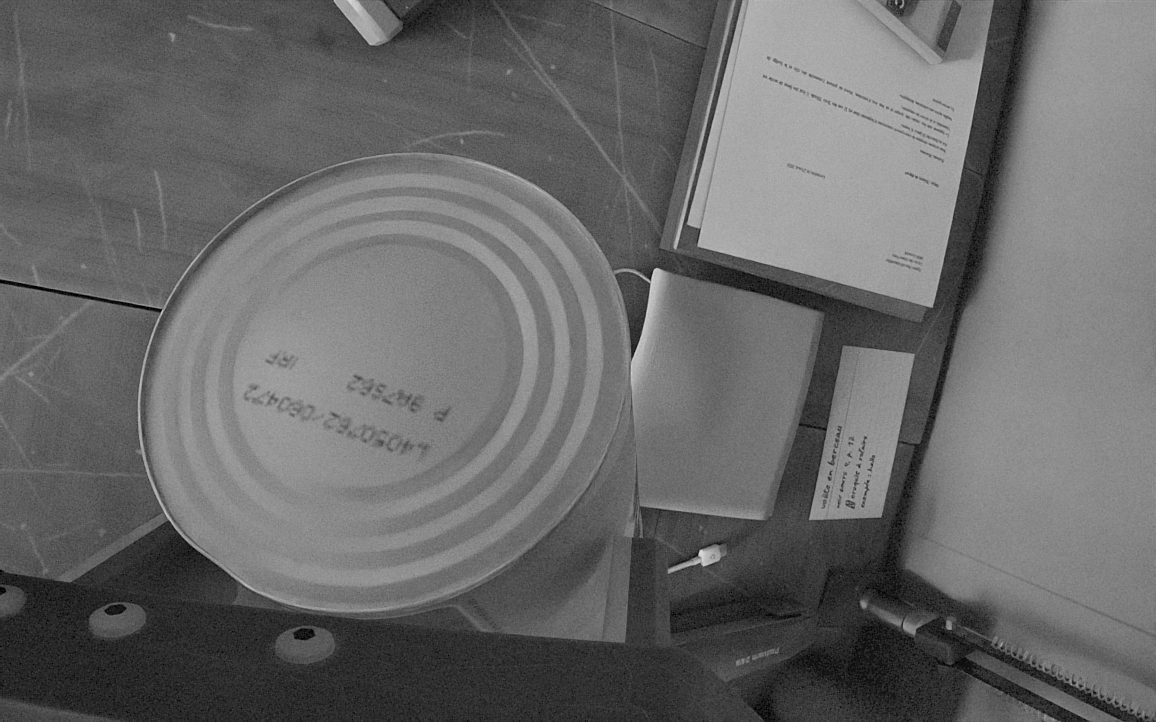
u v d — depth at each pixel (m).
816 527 0.651
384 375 0.136
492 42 0.475
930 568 0.679
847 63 0.559
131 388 0.423
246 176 0.430
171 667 0.084
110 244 0.406
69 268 0.399
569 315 0.138
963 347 0.684
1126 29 0.590
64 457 0.413
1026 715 0.587
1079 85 0.620
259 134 0.429
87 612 0.092
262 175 0.434
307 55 0.433
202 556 0.150
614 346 0.135
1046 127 0.641
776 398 0.592
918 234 0.614
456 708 0.081
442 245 0.146
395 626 0.094
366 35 0.436
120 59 0.393
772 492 0.608
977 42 0.612
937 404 0.698
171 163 0.413
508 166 0.493
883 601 0.665
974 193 0.669
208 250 0.149
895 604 0.657
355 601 0.122
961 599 0.650
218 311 0.144
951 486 0.675
